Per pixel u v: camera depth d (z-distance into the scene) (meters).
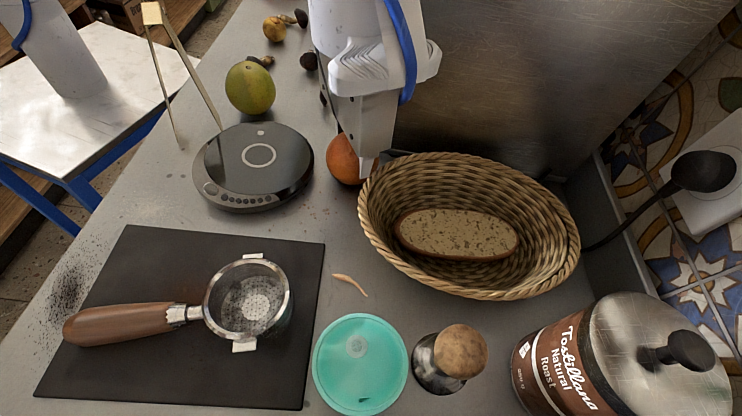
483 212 0.431
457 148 0.425
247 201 0.368
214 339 0.303
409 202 0.419
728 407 0.210
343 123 0.335
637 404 0.203
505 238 0.377
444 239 0.365
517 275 0.377
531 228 0.398
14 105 0.617
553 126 0.383
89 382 0.273
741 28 0.296
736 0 0.265
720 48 0.312
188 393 0.278
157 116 0.680
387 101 0.280
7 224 1.131
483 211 0.430
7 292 1.125
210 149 0.401
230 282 0.287
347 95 0.237
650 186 0.364
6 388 0.268
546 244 0.377
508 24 0.295
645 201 0.368
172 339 0.299
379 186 0.370
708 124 0.312
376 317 0.319
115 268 0.327
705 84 0.321
